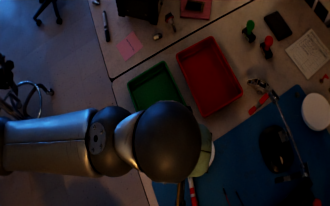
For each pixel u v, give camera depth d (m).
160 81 0.697
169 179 0.226
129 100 0.694
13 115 1.484
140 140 0.228
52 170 0.298
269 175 0.538
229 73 0.660
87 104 1.705
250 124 0.598
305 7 0.719
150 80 0.705
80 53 1.922
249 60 0.675
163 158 0.216
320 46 0.647
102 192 1.425
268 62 0.661
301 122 0.571
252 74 0.656
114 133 0.252
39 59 2.003
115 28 0.823
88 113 0.283
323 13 0.863
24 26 2.263
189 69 0.696
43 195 1.479
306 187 0.484
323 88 0.596
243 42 0.704
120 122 0.256
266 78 0.643
